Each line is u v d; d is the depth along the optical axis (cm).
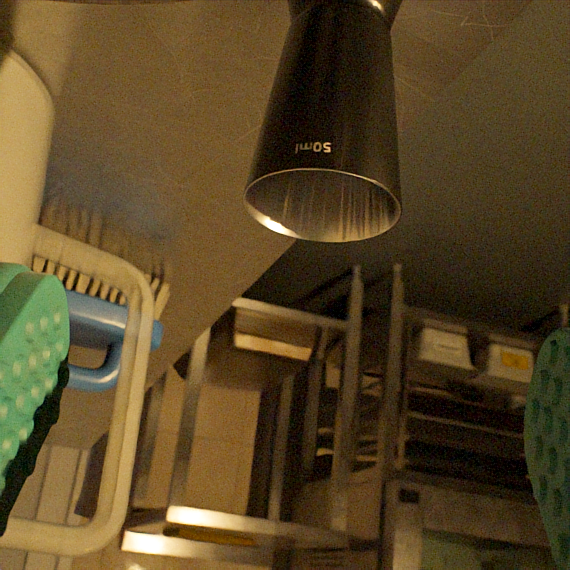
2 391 7.6
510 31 151.5
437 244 240.1
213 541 246.3
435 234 234.0
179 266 49.0
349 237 22.7
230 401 302.5
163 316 58.5
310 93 20.2
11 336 7.8
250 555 283.1
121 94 32.3
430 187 208.6
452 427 264.4
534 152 188.5
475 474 249.9
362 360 285.0
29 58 30.8
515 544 233.4
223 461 294.8
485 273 256.3
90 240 46.7
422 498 224.0
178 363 300.1
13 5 28.1
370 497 235.4
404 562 216.7
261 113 32.4
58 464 276.6
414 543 219.2
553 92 167.1
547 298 270.2
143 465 276.8
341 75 20.4
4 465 8.1
